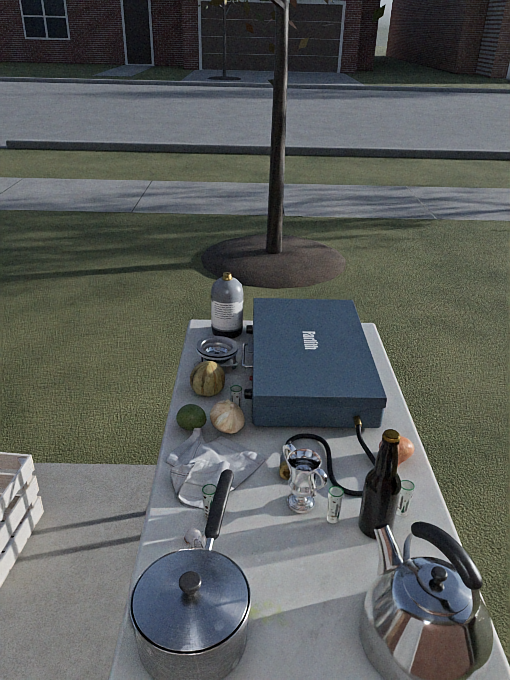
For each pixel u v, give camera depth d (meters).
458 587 0.826
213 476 1.177
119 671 0.845
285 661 0.864
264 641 0.891
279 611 0.937
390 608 0.834
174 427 1.354
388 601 0.842
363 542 1.065
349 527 1.096
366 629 0.867
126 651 0.872
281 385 1.343
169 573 0.872
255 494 1.168
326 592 0.970
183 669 0.794
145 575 0.877
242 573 0.889
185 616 0.809
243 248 4.319
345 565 1.019
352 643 0.891
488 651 0.820
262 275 3.897
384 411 1.428
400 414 1.419
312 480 1.095
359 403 1.315
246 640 0.876
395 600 0.832
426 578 0.837
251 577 0.993
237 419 1.316
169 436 1.324
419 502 1.158
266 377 1.372
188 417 1.308
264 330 1.580
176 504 1.139
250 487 1.185
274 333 1.566
